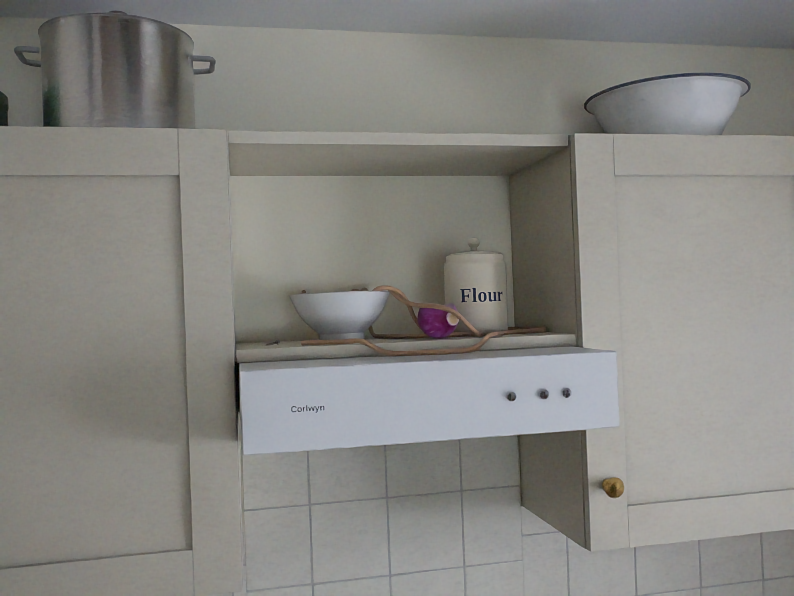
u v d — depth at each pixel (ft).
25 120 4.477
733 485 4.301
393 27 4.861
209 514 3.672
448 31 4.968
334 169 4.605
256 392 3.309
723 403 4.296
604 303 4.124
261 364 3.640
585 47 5.236
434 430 3.474
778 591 5.461
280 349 3.820
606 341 4.123
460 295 4.361
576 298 4.149
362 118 4.900
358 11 4.576
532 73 5.151
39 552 3.534
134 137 3.628
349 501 4.828
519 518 5.058
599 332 4.115
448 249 5.007
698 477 4.255
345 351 3.889
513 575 5.043
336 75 4.869
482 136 4.062
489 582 5.008
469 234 5.039
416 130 4.974
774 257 4.380
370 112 4.912
